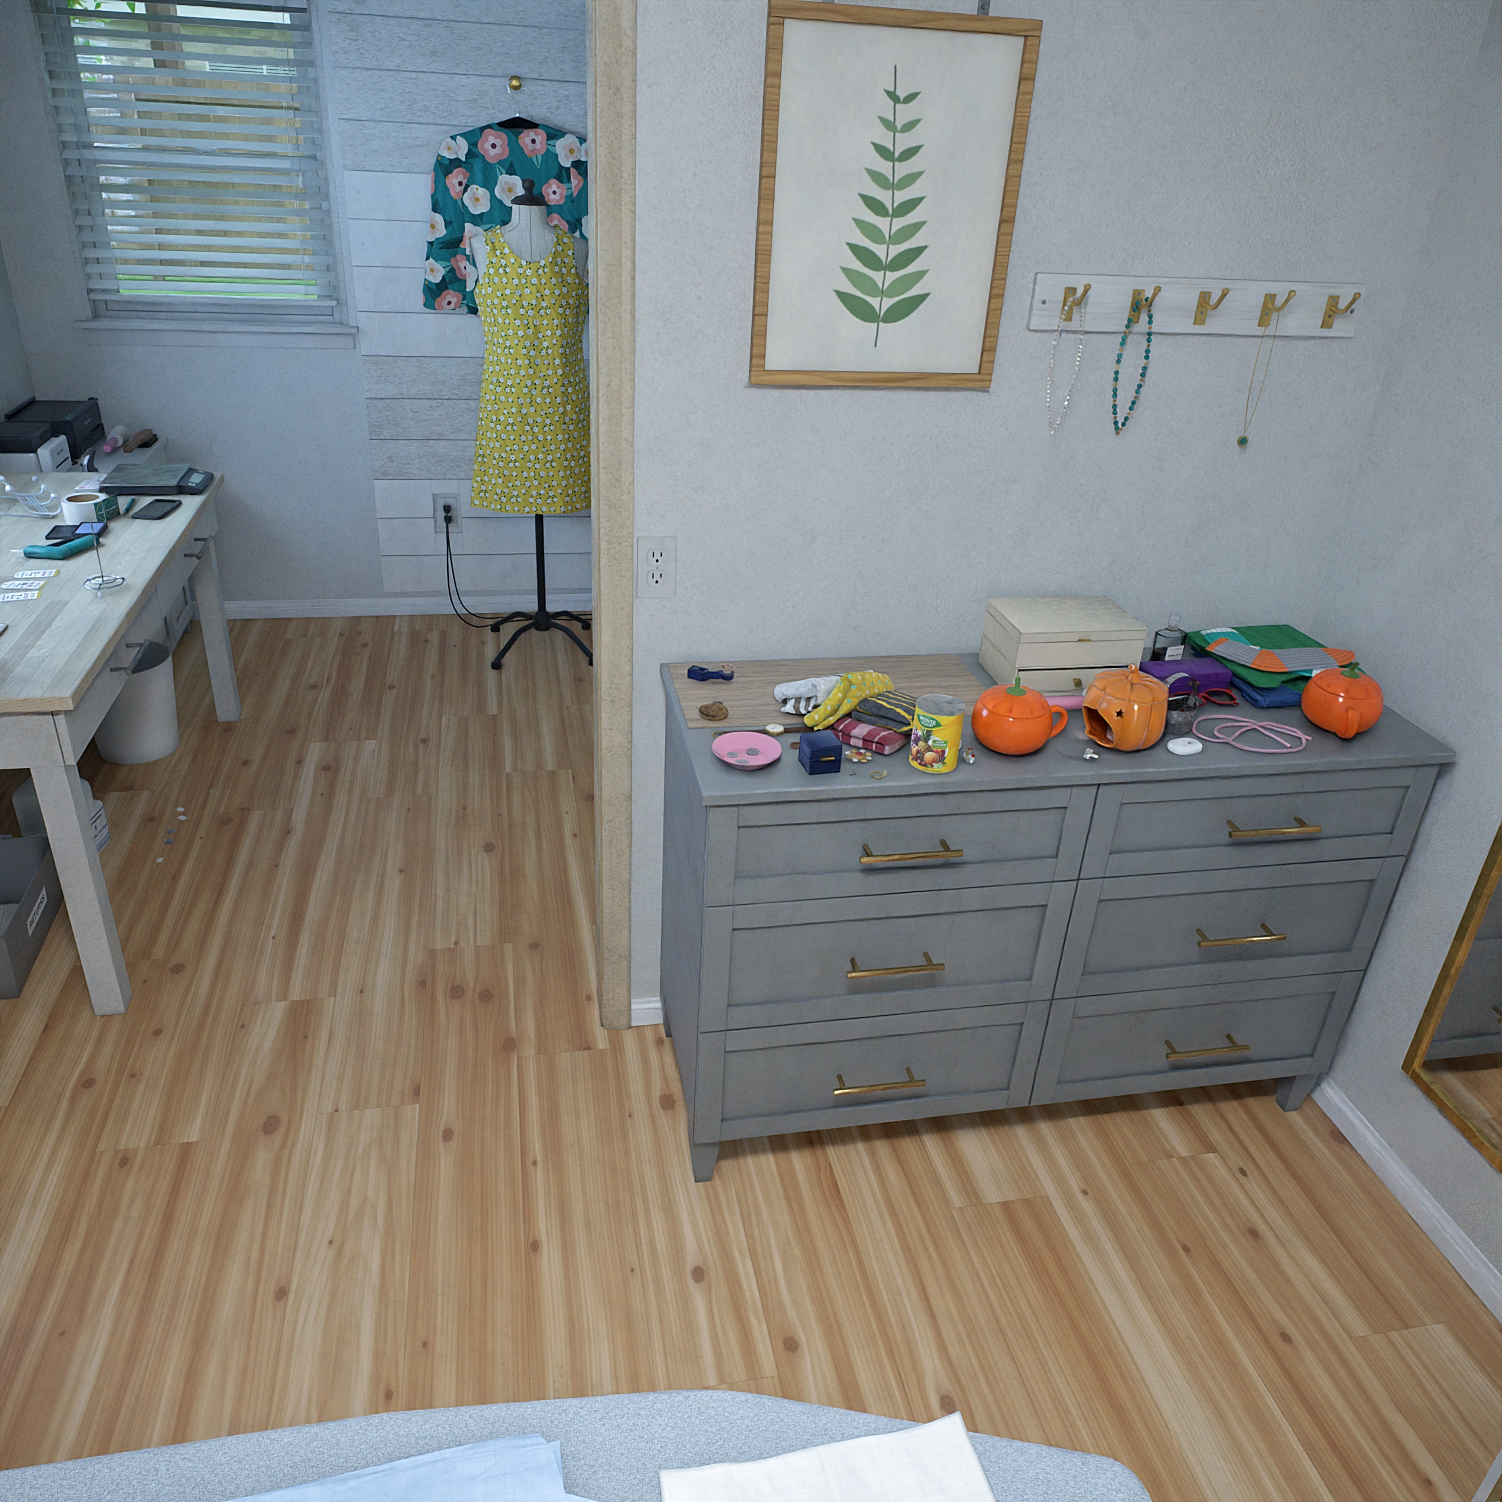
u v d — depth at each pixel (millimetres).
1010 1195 2225
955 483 2142
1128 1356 1944
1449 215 2041
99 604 2537
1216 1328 1999
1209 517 2277
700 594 2146
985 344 2008
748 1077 2083
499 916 2902
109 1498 832
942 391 2057
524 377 3779
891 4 1764
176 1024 2510
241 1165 2192
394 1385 1835
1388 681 2234
